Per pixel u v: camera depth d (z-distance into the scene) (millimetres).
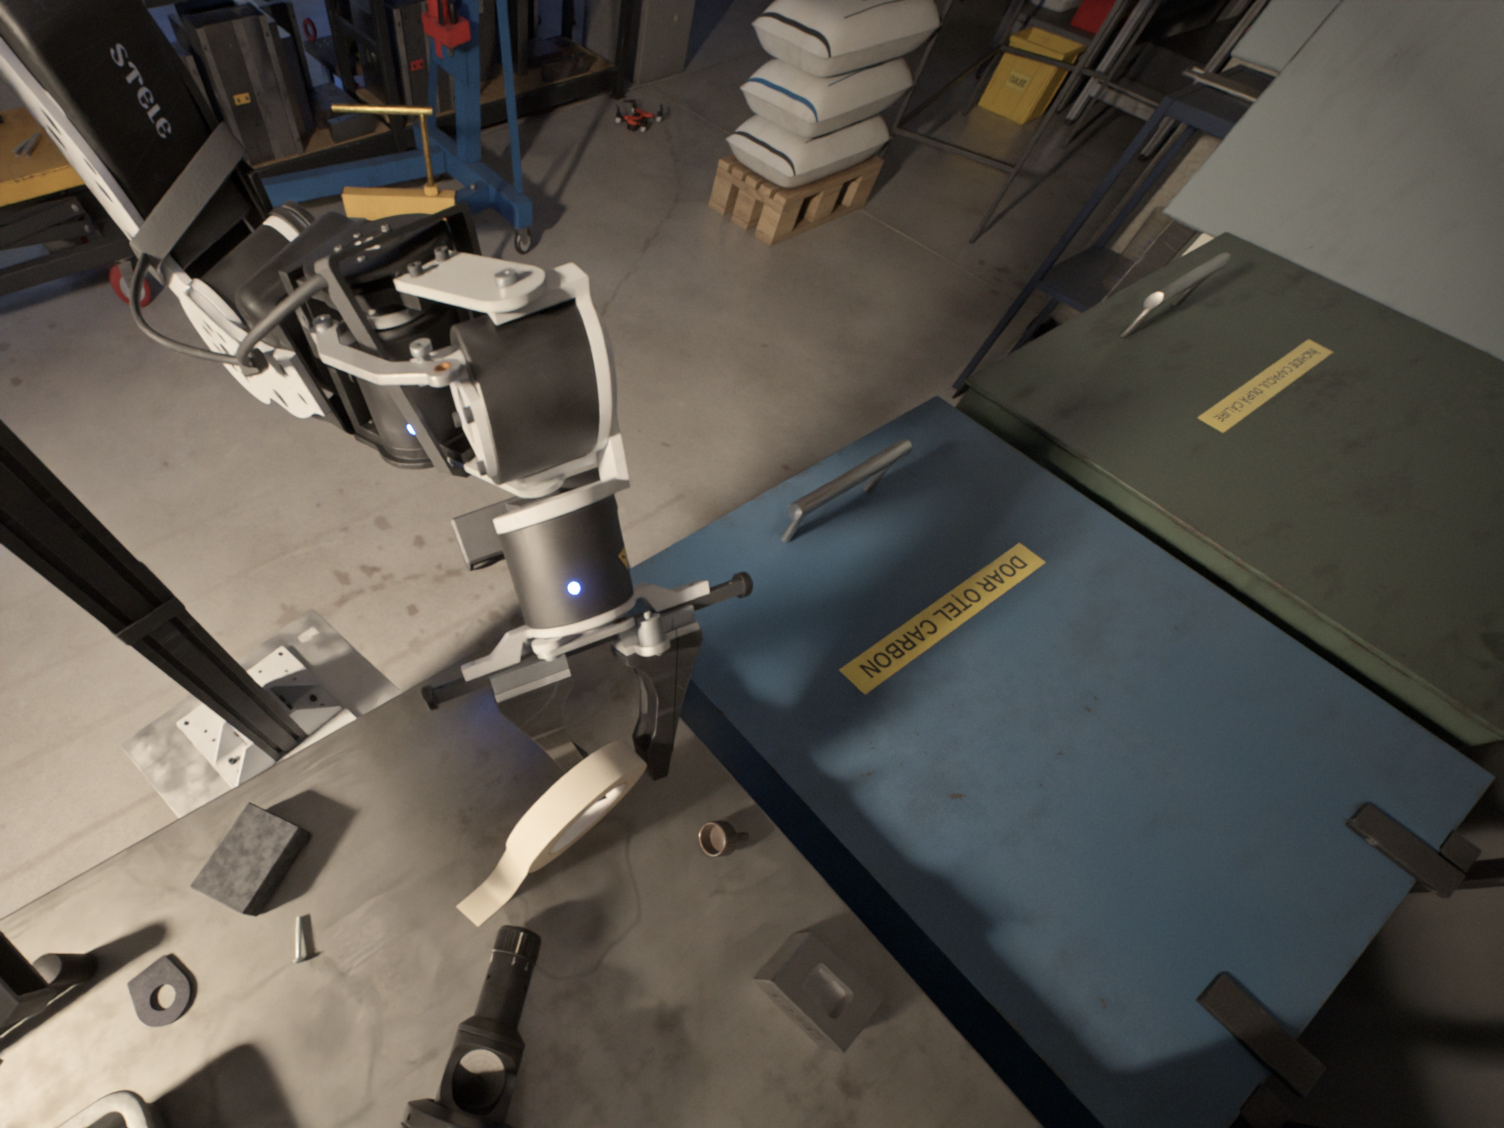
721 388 1810
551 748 269
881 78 1883
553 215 2225
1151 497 518
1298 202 687
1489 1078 361
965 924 361
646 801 345
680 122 2568
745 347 1899
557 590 222
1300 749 415
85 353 1838
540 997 300
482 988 278
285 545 1519
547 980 303
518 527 213
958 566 481
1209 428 558
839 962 285
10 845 1178
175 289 290
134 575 442
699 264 2099
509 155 2420
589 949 310
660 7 2525
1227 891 371
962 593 469
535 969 305
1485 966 419
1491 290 620
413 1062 286
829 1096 283
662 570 475
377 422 253
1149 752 412
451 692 254
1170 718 424
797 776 401
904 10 1749
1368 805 393
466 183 2089
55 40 211
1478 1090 359
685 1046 291
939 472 528
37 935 309
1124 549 492
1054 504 513
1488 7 549
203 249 277
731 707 423
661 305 1990
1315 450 547
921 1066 289
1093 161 2470
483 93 2437
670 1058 289
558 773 352
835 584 472
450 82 2286
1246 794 400
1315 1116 405
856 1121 279
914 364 1874
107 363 1819
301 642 835
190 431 1695
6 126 1670
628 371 1838
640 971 306
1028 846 382
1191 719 424
